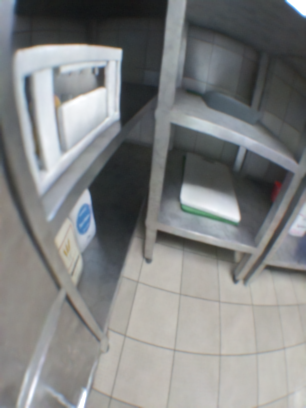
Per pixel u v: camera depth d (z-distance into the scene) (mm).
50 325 130
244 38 527
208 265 747
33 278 105
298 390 279
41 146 140
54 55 115
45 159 148
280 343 464
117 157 915
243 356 456
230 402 339
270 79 617
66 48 128
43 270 120
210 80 782
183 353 476
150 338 504
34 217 103
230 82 756
